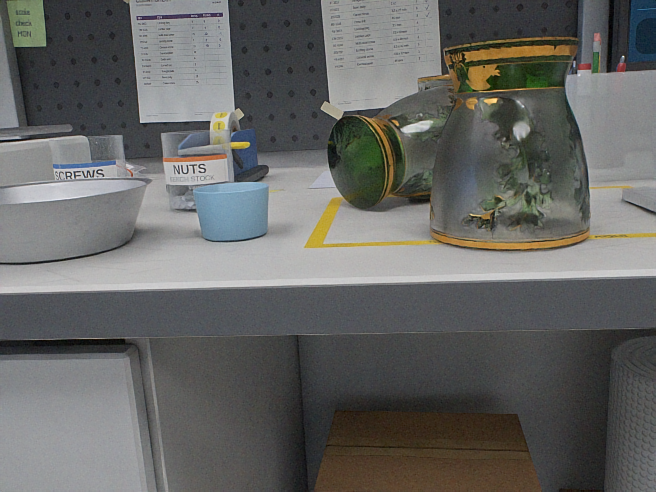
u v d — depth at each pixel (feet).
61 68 3.501
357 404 3.696
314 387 3.696
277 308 1.205
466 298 1.166
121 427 1.388
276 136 3.481
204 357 1.833
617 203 1.829
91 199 1.428
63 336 1.260
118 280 1.266
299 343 3.639
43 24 3.446
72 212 1.414
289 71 3.391
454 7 3.242
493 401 3.614
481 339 3.533
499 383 3.585
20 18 3.450
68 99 3.538
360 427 3.174
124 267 1.374
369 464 2.842
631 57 2.968
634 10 2.919
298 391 3.611
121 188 1.790
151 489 1.455
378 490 2.647
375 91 3.369
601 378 3.523
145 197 2.568
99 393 1.373
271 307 1.205
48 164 2.278
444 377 3.607
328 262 1.319
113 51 3.452
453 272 1.189
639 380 2.723
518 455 2.846
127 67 3.466
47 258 1.450
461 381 3.603
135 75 3.472
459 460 2.834
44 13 3.438
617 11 2.957
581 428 3.604
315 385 3.692
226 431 2.046
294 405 3.451
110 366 1.355
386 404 3.680
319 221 1.784
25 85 3.542
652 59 2.961
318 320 1.203
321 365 3.659
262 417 2.608
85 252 1.489
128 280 1.262
